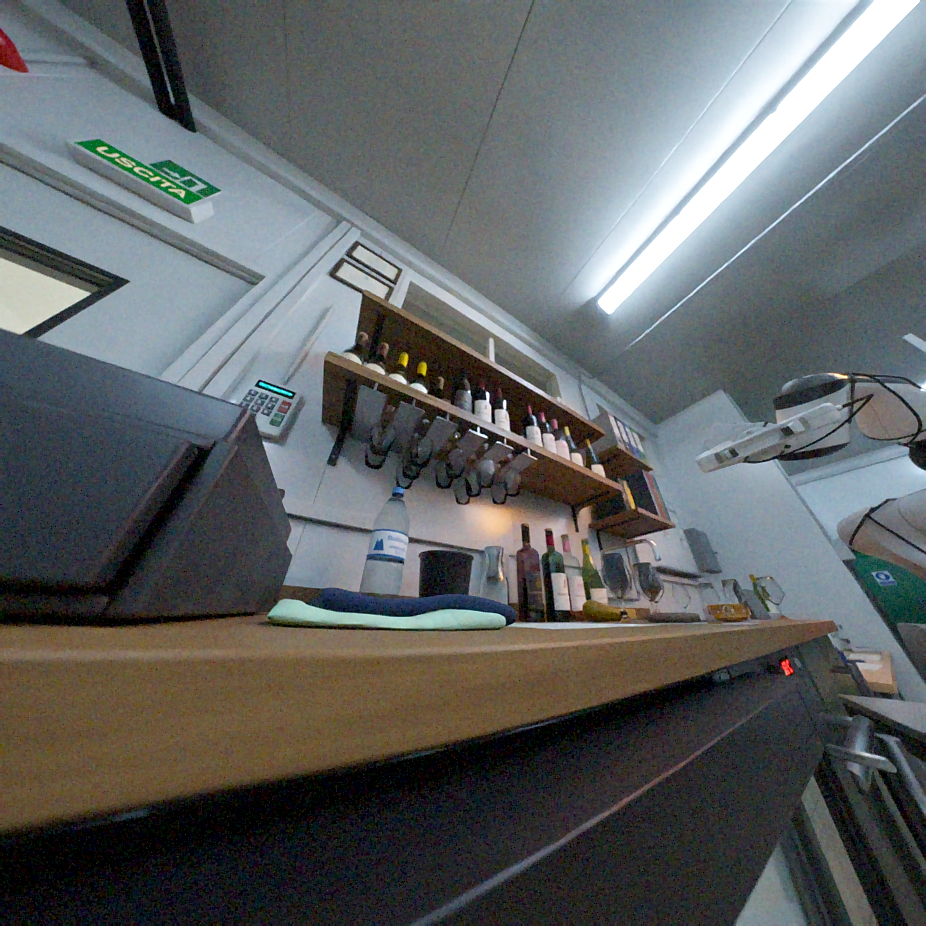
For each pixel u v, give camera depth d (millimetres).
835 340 1788
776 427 416
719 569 1908
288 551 387
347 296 1039
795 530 1675
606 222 1300
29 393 104
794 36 817
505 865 57
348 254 1149
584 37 845
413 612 214
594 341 1914
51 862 55
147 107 884
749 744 132
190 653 65
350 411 696
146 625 111
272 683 70
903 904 154
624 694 142
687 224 1231
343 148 1092
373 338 843
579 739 121
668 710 159
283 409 667
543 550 1023
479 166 1139
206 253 785
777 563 1711
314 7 804
